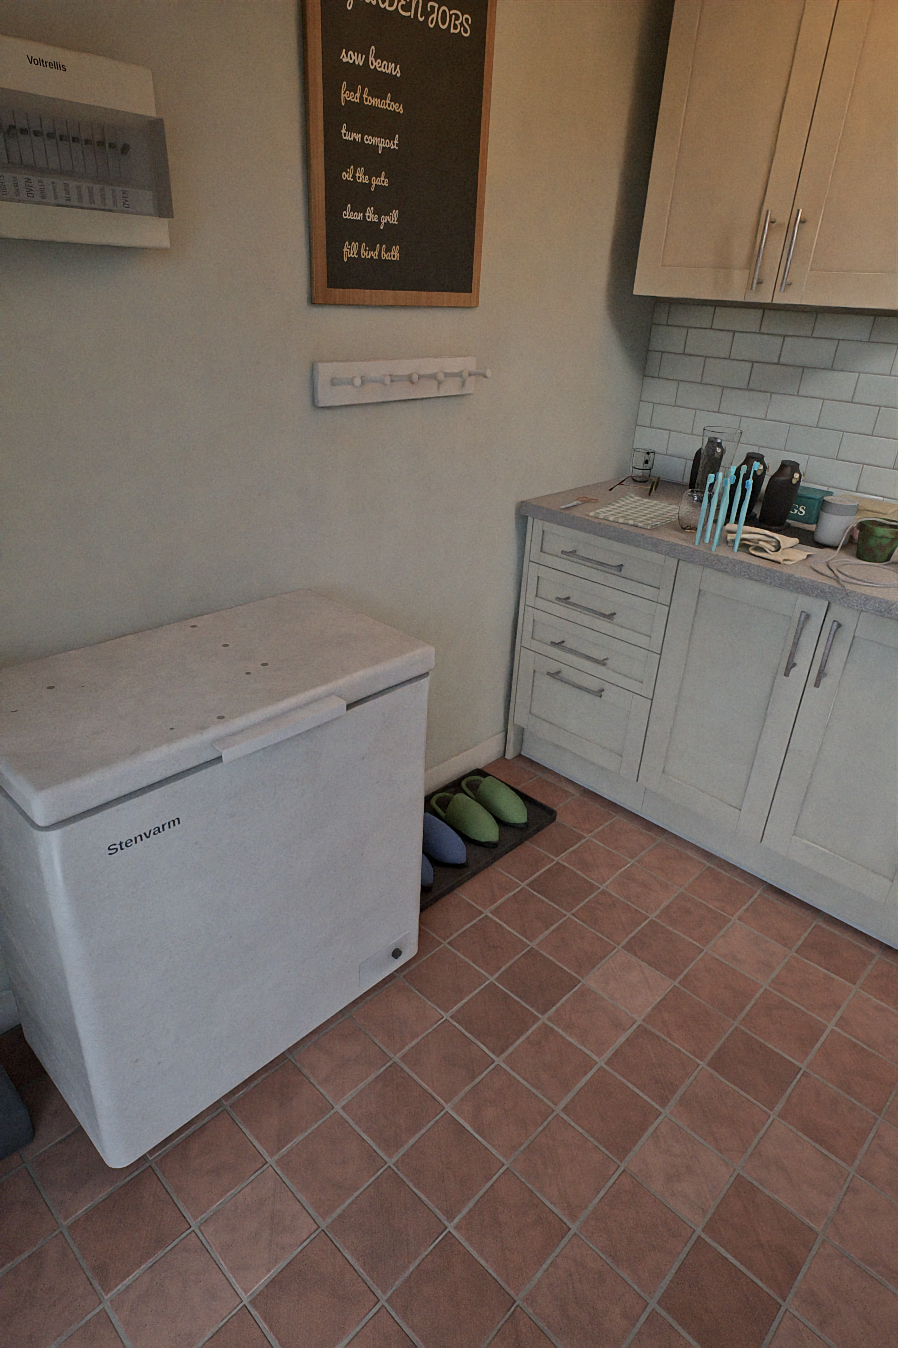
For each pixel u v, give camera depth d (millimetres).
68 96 1173
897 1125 1635
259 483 1712
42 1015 1451
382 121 1609
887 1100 1683
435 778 2545
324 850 1527
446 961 1951
